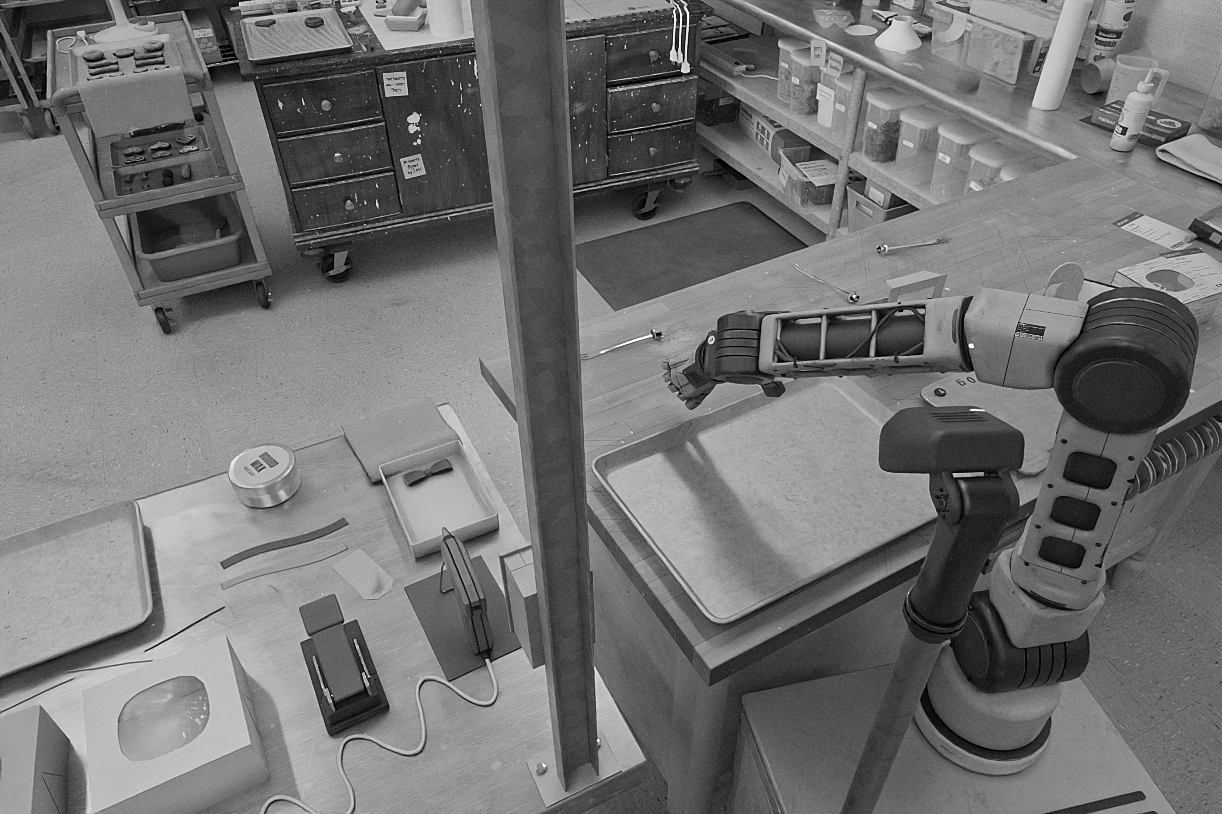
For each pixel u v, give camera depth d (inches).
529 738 38.06
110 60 111.08
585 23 117.91
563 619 29.81
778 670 56.67
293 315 126.33
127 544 46.98
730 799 58.44
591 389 55.11
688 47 125.41
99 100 99.80
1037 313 33.59
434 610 43.25
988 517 25.21
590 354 57.72
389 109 115.30
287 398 111.87
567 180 18.76
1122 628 82.98
